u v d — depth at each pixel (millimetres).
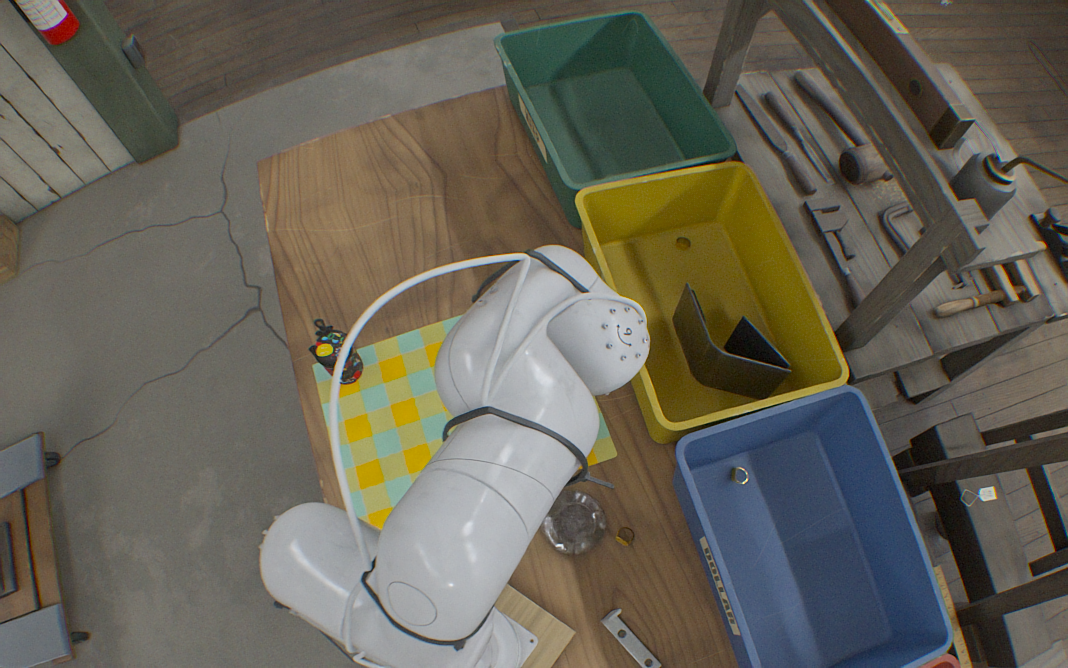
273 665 1724
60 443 1844
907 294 873
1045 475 1475
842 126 1155
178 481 1823
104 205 2030
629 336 497
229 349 1906
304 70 2145
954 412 1892
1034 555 1804
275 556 437
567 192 933
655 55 1000
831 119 1195
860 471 885
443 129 1078
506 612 899
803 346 922
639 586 925
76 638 1656
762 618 913
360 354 988
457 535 362
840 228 1114
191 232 1995
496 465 393
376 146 1070
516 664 850
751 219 946
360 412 970
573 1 2226
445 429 432
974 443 1455
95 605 1744
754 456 959
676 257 1022
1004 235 742
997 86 2216
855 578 924
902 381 1674
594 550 935
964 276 1126
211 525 1798
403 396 975
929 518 1824
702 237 1031
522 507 395
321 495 1819
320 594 430
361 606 427
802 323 906
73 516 1797
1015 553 1402
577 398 445
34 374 1893
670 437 909
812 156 1163
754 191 910
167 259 1974
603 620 871
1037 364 1936
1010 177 669
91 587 1754
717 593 882
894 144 744
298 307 1005
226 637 1736
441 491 378
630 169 1056
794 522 940
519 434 411
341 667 1727
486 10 2211
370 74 2134
